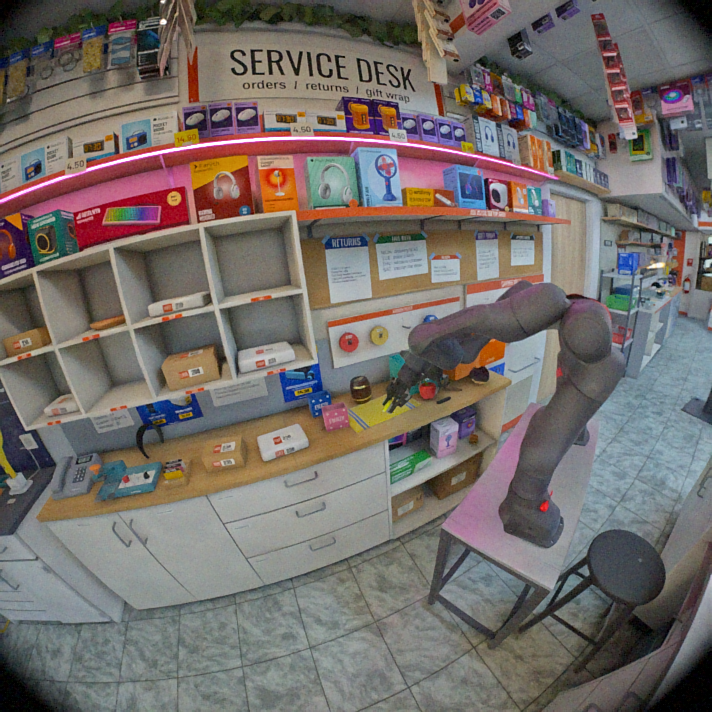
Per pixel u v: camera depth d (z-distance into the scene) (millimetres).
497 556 581
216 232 857
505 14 550
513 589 912
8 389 548
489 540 637
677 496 953
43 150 501
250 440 1051
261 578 1019
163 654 680
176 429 1082
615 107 659
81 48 443
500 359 1669
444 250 1365
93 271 798
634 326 2191
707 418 1350
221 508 845
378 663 718
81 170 578
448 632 801
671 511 894
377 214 945
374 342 1278
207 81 756
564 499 687
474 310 604
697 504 589
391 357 1305
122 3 442
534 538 591
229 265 1008
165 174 823
